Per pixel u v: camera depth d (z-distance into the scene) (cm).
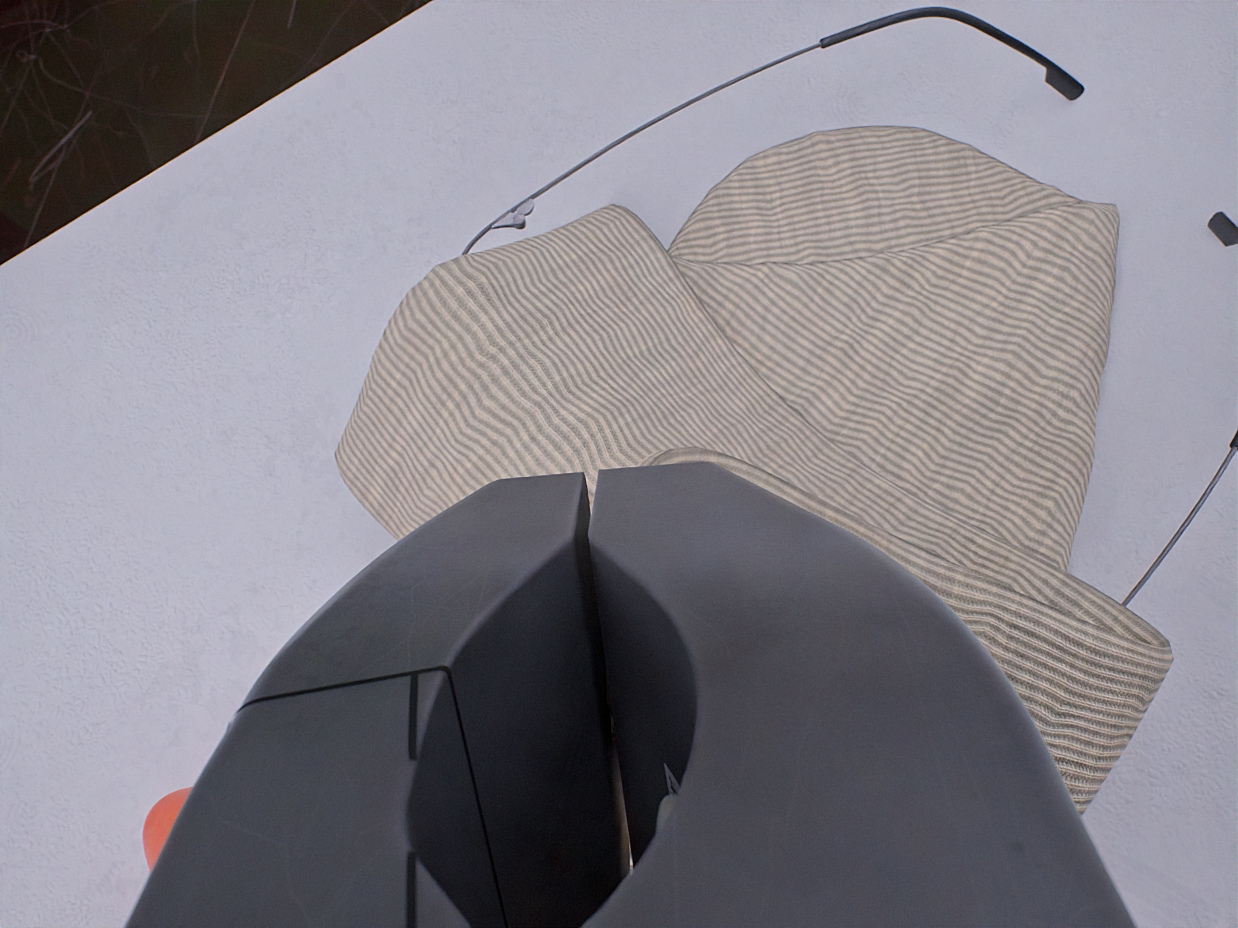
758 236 22.2
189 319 22.9
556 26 24.3
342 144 23.9
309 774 7.6
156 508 21.8
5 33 64.4
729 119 23.3
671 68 23.8
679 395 19.4
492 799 9.8
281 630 20.9
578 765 11.8
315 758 7.8
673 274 20.8
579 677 11.6
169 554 21.5
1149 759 19.1
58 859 20.0
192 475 21.9
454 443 18.4
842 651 8.3
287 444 22.0
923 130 22.7
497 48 24.3
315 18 63.1
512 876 10.4
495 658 9.7
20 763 20.5
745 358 21.1
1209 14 23.2
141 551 21.5
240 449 22.0
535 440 17.8
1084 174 22.4
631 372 19.1
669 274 20.8
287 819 7.3
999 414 19.7
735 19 24.0
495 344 18.2
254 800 7.4
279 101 24.3
